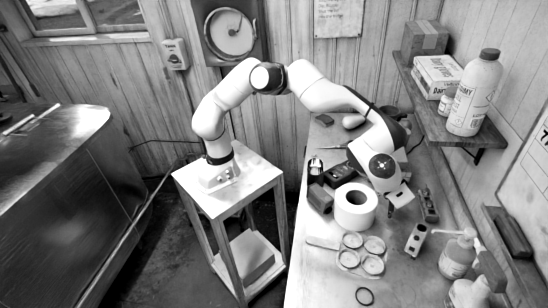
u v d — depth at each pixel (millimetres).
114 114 2163
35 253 1146
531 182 677
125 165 1659
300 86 900
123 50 1808
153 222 2375
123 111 2126
